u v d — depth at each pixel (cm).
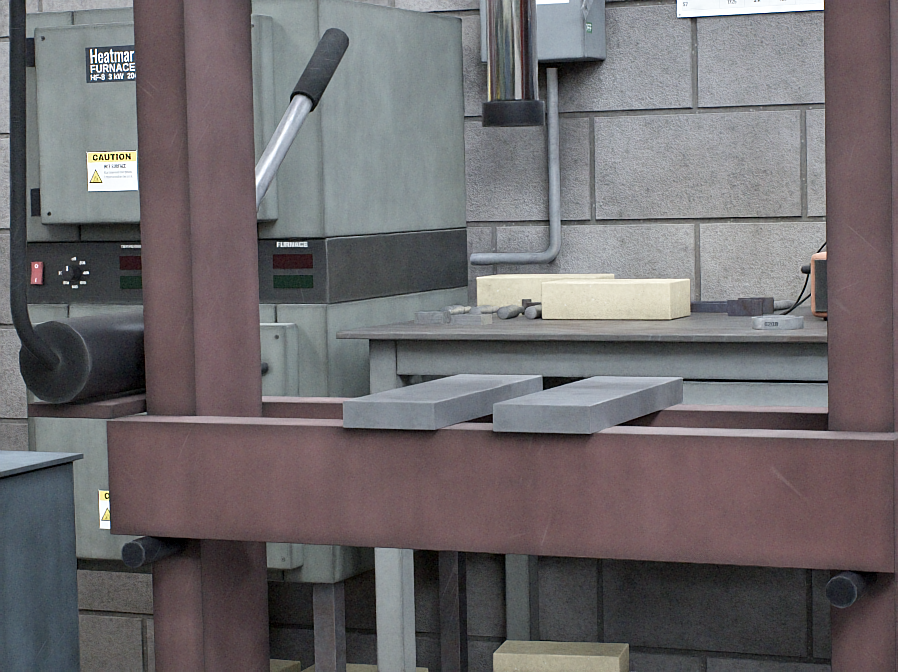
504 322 365.4
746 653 404.4
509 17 176.6
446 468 172.0
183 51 184.2
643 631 411.8
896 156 162.8
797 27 391.7
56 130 371.3
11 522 219.0
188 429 181.1
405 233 388.6
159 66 185.2
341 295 364.8
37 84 372.2
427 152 397.2
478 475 170.9
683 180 402.2
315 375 361.3
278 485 178.1
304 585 440.0
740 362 329.1
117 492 184.3
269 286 364.6
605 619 414.7
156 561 189.0
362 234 372.3
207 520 181.0
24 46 178.5
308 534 177.3
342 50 231.9
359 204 371.0
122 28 364.7
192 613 187.9
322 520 176.7
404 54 387.6
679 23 400.3
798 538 161.1
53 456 227.8
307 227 359.9
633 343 335.7
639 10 403.2
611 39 405.8
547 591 419.1
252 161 195.3
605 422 169.0
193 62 185.5
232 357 192.1
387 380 352.8
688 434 164.2
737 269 399.5
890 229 161.6
